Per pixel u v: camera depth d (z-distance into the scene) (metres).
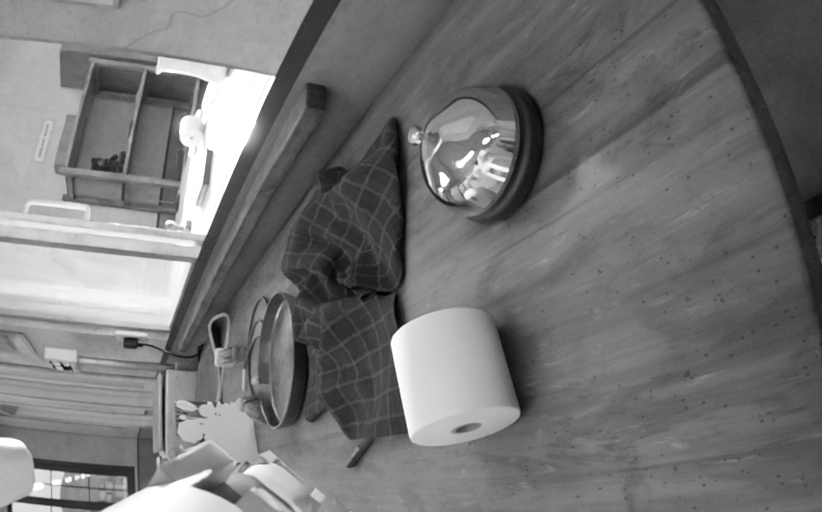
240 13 0.400
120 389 2.735
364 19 0.421
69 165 2.949
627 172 0.242
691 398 0.197
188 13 0.391
